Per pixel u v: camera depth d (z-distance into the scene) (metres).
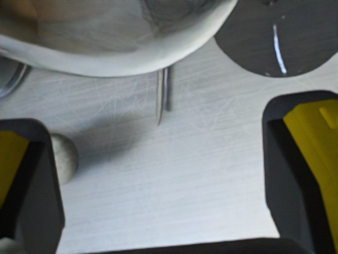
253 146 0.374
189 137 0.388
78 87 0.414
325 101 0.137
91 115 0.410
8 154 0.131
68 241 0.413
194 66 0.388
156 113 0.386
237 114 0.378
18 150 0.133
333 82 0.360
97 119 0.409
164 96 0.394
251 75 0.376
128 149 0.401
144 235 0.396
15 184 0.125
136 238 0.398
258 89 0.374
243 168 0.376
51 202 0.138
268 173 0.140
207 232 0.382
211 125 0.383
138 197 0.398
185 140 0.389
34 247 0.126
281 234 0.136
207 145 0.384
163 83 0.387
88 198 0.409
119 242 0.401
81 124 0.412
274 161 0.133
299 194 0.119
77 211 0.412
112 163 0.404
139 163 0.398
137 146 0.399
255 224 0.373
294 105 0.136
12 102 0.430
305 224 0.114
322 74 0.362
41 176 0.132
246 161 0.376
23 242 0.120
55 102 0.419
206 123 0.384
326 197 0.114
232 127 0.379
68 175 0.364
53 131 0.419
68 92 0.416
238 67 0.379
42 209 0.132
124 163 0.402
